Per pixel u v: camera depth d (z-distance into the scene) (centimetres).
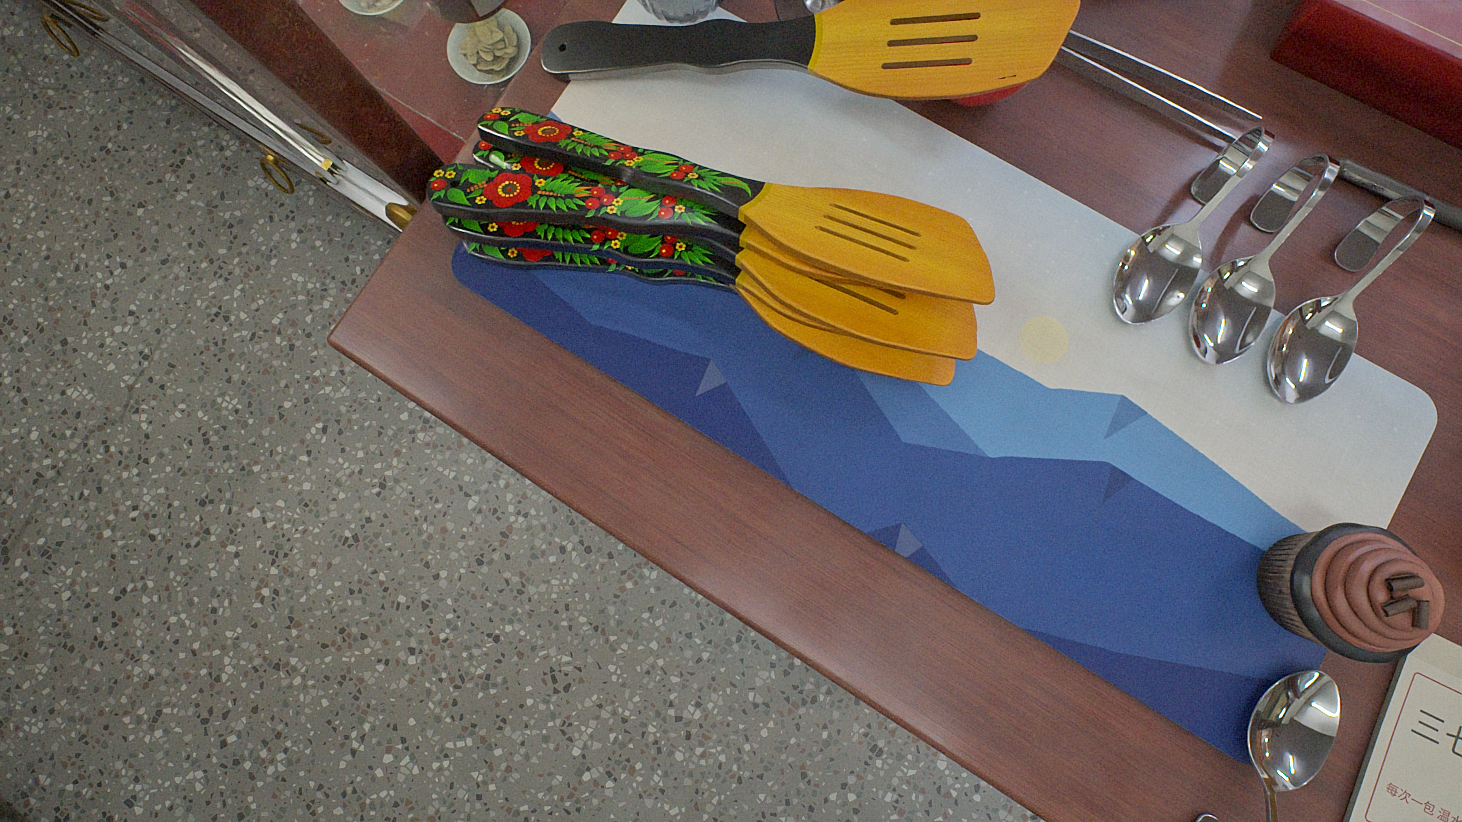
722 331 39.4
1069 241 39.6
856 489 37.9
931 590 37.4
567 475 38.8
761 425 38.6
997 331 39.0
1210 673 36.1
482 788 108.4
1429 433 37.6
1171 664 36.2
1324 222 39.8
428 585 113.2
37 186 125.2
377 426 117.2
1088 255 39.5
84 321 121.3
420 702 110.5
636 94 41.7
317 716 110.6
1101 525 37.3
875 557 37.7
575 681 110.4
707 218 35.6
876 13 35.3
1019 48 33.0
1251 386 38.2
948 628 37.1
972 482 37.8
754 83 41.6
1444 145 40.2
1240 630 36.3
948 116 41.3
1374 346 38.7
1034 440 38.1
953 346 33.9
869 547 37.8
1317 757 34.7
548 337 39.6
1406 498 37.4
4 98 128.0
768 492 38.4
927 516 37.6
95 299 121.8
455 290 40.5
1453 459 37.7
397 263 40.9
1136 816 35.5
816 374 38.9
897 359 36.6
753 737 108.5
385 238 122.1
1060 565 37.1
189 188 124.4
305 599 113.3
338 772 109.3
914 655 36.9
